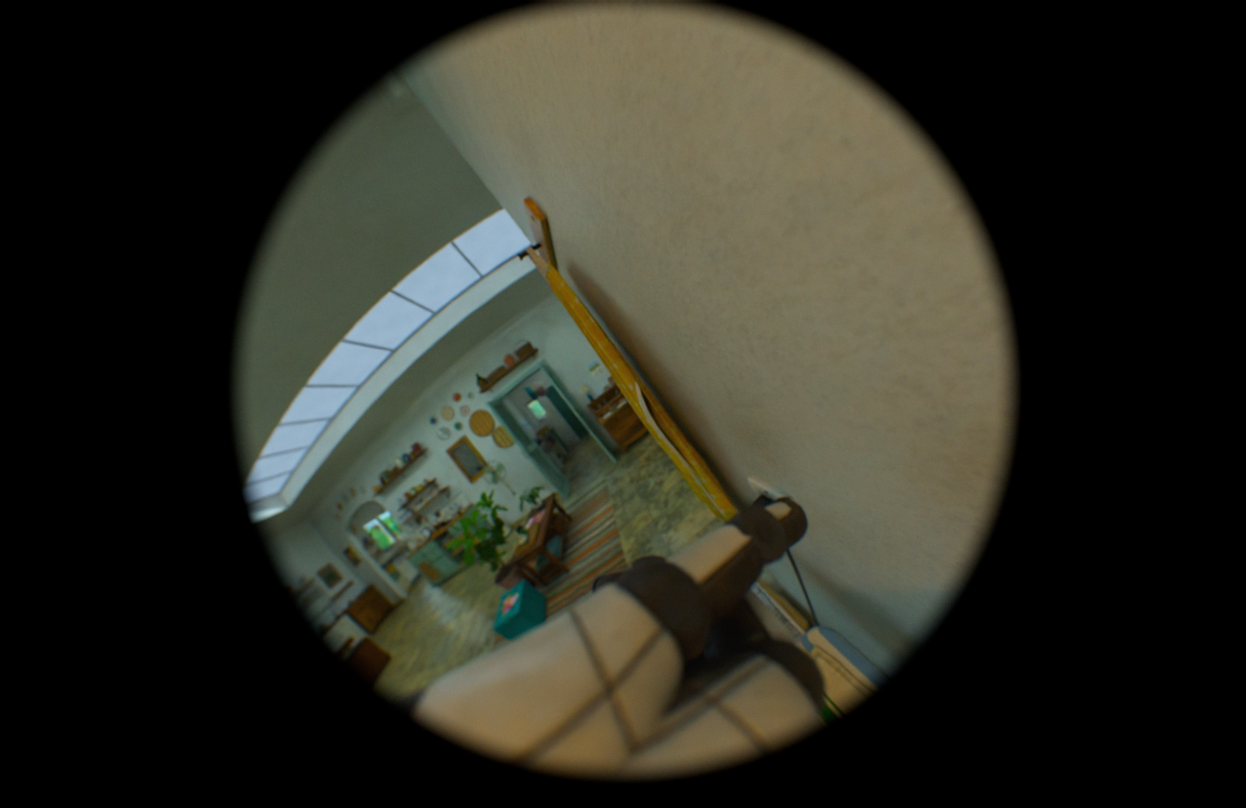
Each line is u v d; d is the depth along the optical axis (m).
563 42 0.064
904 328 0.056
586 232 0.236
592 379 4.077
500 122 0.183
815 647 0.162
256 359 0.683
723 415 0.257
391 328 2.079
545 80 0.096
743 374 0.175
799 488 0.196
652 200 0.127
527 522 2.355
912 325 0.053
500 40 0.078
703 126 0.067
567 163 0.162
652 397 0.341
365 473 3.171
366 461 3.176
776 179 0.064
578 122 0.113
